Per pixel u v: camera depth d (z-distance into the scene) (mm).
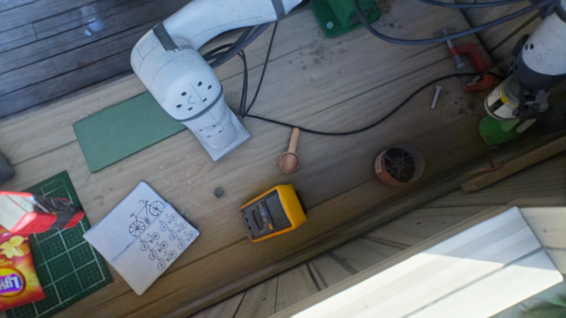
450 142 714
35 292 629
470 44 752
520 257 292
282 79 745
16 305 626
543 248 296
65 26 1777
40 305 631
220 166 698
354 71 751
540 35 374
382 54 761
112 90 735
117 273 648
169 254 640
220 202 681
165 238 650
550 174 403
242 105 682
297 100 733
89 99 730
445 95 739
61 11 1798
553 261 292
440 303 282
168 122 707
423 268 289
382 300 282
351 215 677
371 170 699
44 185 683
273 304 387
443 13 787
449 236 299
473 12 779
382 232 531
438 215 462
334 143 712
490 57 762
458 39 772
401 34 773
